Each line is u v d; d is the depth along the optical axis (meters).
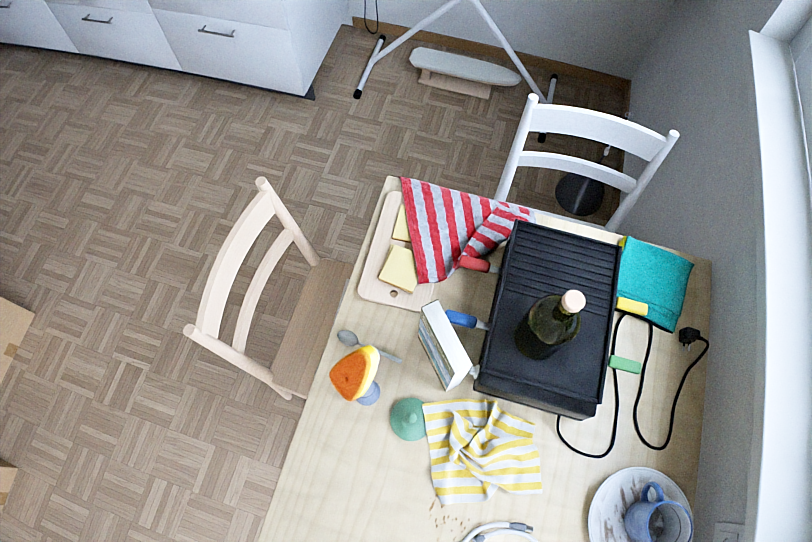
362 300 0.961
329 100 2.109
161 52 1.958
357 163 1.983
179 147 2.006
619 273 0.971
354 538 0.797
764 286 0.773
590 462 0.848
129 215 1.878
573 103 2.125
